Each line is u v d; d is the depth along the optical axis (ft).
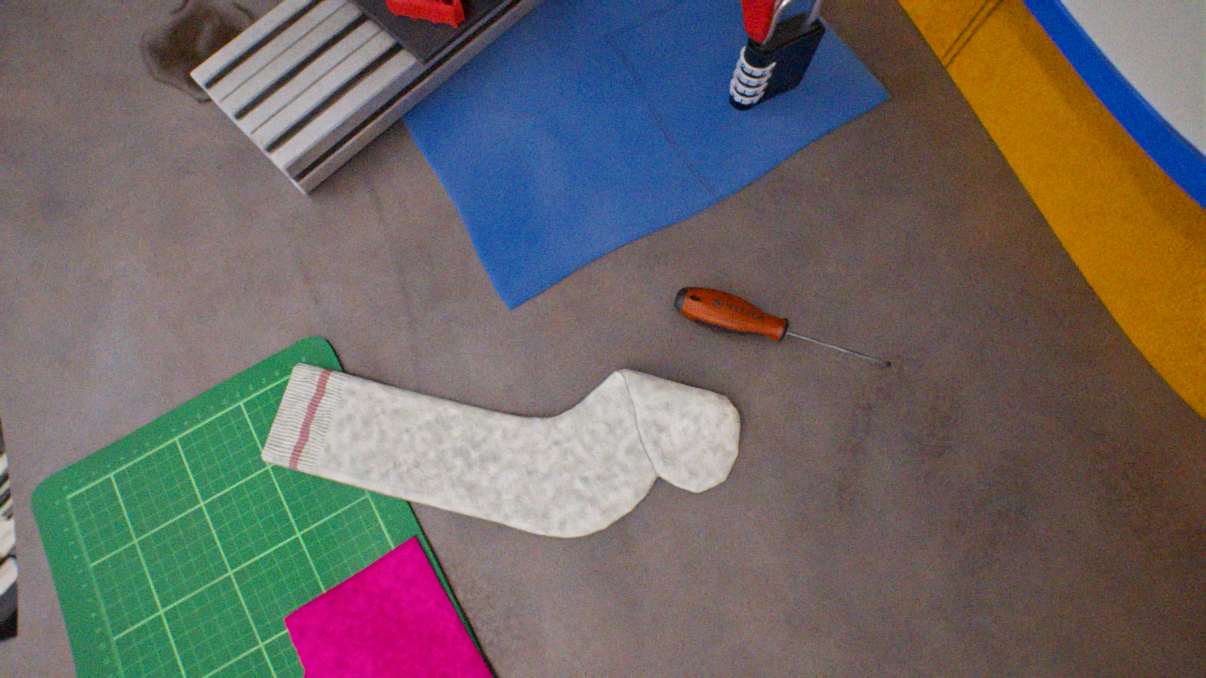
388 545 1.341
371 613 1.287
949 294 1.479
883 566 1.321
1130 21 1.178
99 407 1.442
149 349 1.478
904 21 1.690
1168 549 1.324
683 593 1.315
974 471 1.369
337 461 1.365
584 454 1.369
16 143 1.634
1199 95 1.138
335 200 1.573
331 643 1.253
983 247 1.509
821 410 1.412
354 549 1.340
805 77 1.639
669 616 1.304
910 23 1.688
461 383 1.442
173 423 1.418
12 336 1.492
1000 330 1.453
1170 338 1.371
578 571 1.330
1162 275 1.333
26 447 1.420
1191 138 1.161
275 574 1.328
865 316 1.468
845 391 1.422
